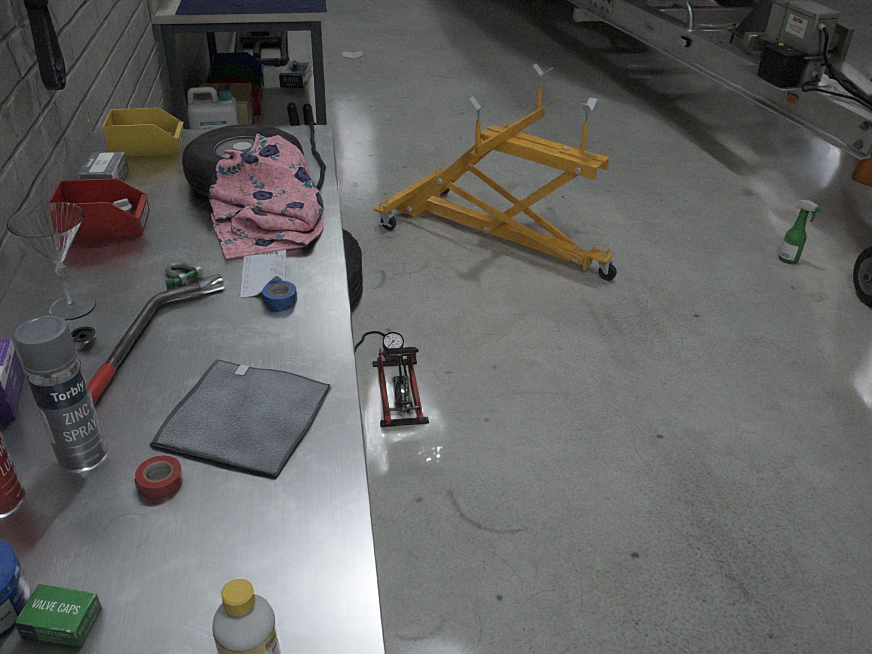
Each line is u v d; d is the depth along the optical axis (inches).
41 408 38.53
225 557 37.00
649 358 107.14
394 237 131.66
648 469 90.56
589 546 81.60
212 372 47.00
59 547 37.19
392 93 185.89
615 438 94.52
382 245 129.47
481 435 94.38
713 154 162.31
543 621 74.43
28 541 37.41
